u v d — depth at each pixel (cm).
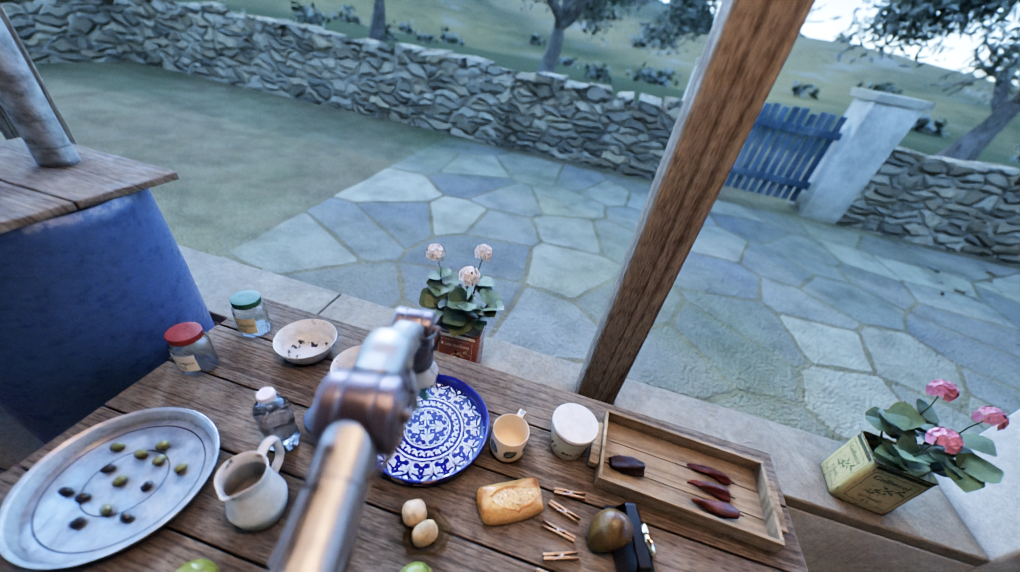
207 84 613.1
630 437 97.3
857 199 495.4
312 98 614.4
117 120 431.2
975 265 469.3
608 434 97.0
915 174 464.6
